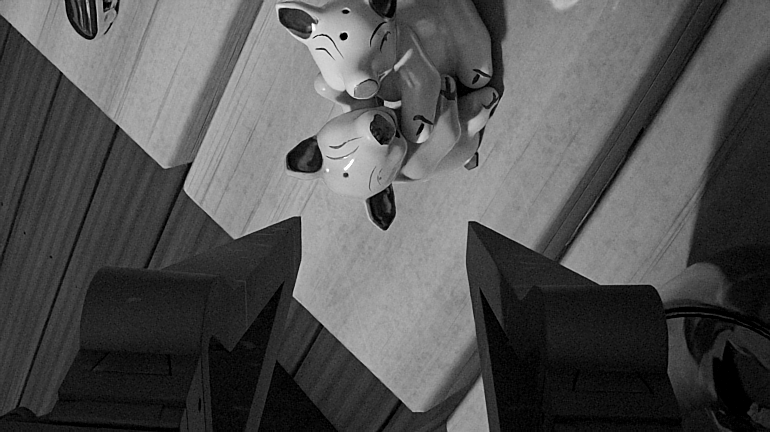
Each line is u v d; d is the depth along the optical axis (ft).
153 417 0.497
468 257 0.748
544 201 1.096
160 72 1.430
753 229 0.942
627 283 1.052
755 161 0.924
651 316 0.506
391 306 1.267
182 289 0.547
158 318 0.541
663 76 1.038
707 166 0.961
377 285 1.274
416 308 1.243
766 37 0.884
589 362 0.507
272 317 0.705
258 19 1.295
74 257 5.663
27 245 5.930
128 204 5.269
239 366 0.681
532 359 0.562
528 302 0.552
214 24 1.344
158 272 0.562
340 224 1.290
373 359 1.305
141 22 1.431
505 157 1.115
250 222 1.388
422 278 1.227
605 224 1.054
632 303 0.512
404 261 1.239
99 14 1.433
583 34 1.016
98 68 1.512
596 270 1.073
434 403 1.290
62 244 5.710
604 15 0.995
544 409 0.509
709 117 0.947
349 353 4.549
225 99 1.365
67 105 5.407
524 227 1.120
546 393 0.506
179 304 0.542
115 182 5.295
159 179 5.076
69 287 5.757
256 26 1.300
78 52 1.533
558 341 0.509
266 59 1.303
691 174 0.975
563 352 0.509
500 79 1.095
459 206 1.170
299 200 1.324
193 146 1.478
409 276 1.239
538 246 1.128
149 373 0.526
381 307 1.278
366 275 1.282
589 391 0.492
